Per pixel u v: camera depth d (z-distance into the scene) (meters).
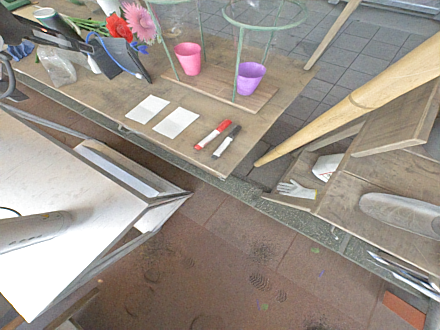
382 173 0.289
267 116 0.373
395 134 0.236
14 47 0.480
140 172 0.970
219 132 0.340
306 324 0.768
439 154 0.288
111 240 0.369
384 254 0.740
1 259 0.356
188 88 0.417
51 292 0.329
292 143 0.444
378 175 0.287
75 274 0.342
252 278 0.848
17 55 0.486
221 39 0.510
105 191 0.420
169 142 0.346
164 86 0.422
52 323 0.622
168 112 0.383
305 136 0.376
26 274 0.343
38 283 0.336
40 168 0.451
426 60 0.151
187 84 0.405
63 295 0.361
